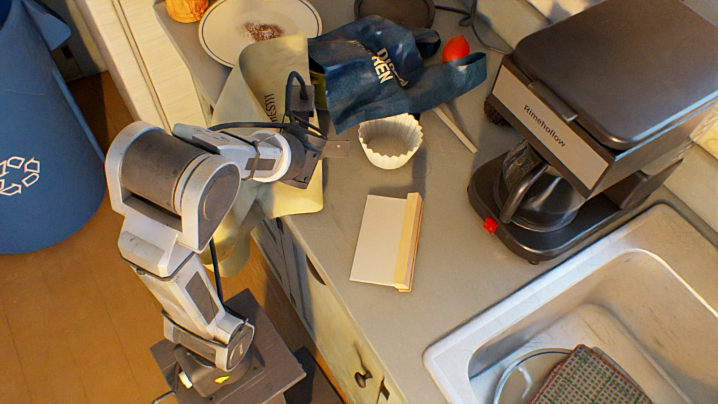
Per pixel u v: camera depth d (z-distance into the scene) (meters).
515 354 1.002
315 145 0.669
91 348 1.704
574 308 1.051
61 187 1.738
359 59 0.991
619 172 0.670
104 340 1.718
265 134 0.597
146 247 0.454
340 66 0.970
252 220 1.127
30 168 1.595
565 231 0.871
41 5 1.650
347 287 0.852
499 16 1.151
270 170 0.581
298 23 1.171
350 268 0.870
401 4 1.203
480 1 1.182
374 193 0.950
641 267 0.929
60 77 1.656
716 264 0.893
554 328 1.032
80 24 2.084
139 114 1.436
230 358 0.643
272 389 0.757
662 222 0.933
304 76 0.957
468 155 1.002
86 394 1.630
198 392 0.730
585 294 1.007
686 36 0.701
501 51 1.148
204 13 1.176
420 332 0.817
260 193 0.965
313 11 1.171
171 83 1.411
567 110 0.636
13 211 1.663
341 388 1.553
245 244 1.117
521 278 0.870
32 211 1.706
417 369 0.787
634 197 0.861
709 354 0.889
